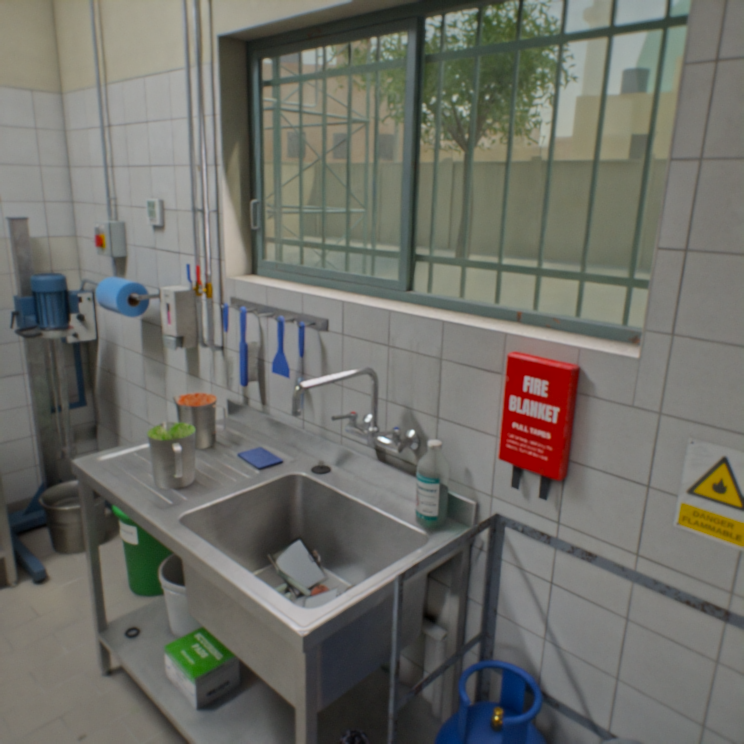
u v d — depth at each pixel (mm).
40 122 3095
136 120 2675
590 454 1491
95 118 2932
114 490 1924
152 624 2349
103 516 3210
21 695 2262
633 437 1410
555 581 1625
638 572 1458
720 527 1311
